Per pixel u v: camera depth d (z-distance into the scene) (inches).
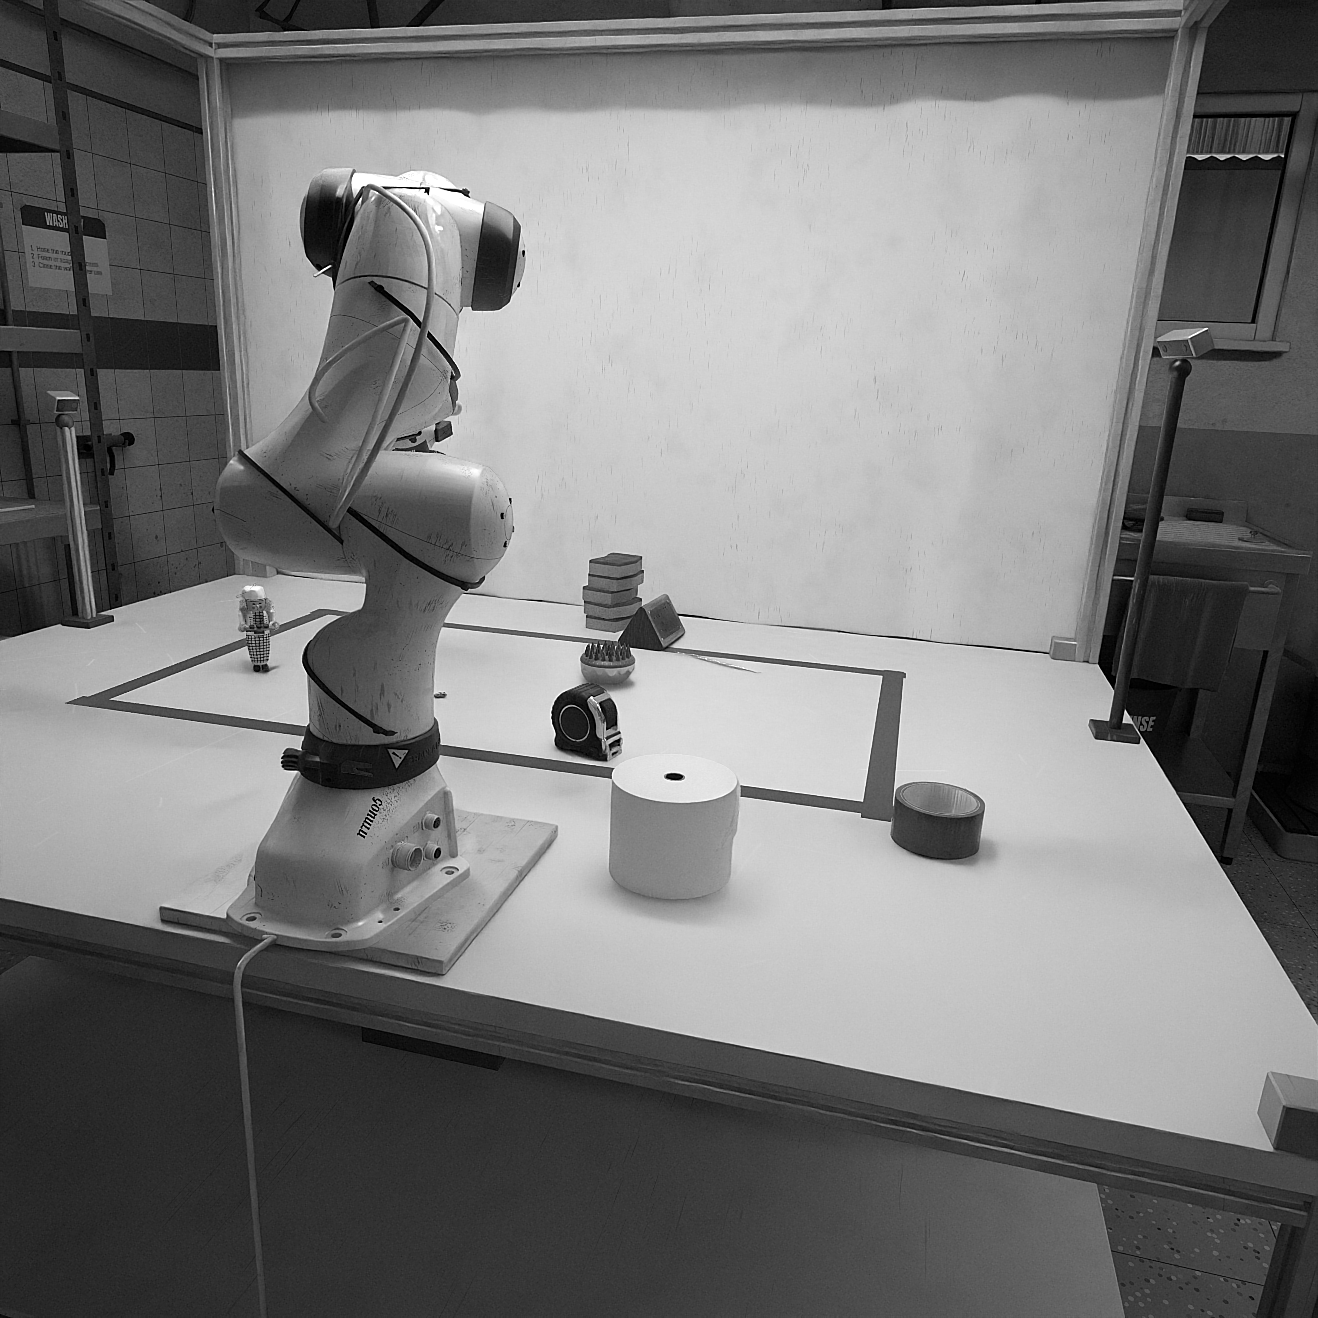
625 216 73.68
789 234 71.14
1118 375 67.83
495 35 71.14
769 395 74.27
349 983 32.46
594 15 126.66
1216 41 111.36
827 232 70.72
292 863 32.89
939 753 53.19
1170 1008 32.09
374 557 32.61
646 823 36.69
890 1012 31.24
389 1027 33.03
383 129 76.56
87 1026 63.11
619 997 31.38
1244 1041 30.62
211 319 136.62
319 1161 53.39
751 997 31.68
